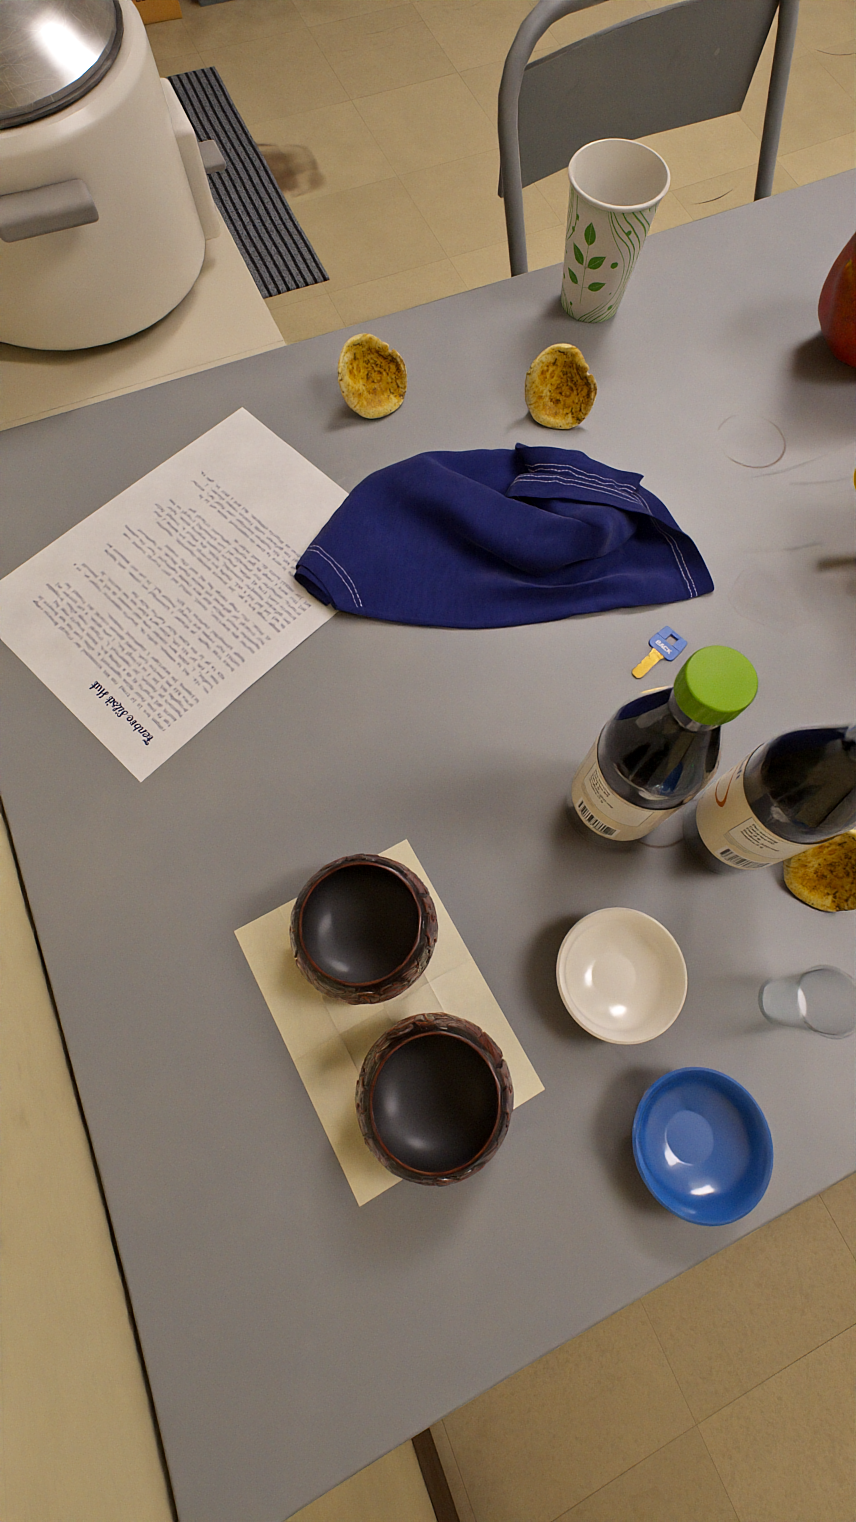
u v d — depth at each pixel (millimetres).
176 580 559
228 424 613
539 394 609
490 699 535
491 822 504
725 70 910
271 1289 408
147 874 484
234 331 676
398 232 1753
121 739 515
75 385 649
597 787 418
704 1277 1045
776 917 487
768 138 947
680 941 480
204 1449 385
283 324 1641
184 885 483
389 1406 393
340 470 601
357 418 620
